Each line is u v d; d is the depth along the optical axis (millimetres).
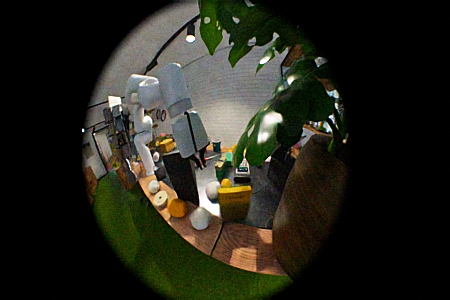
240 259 146
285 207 120
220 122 1564
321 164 57
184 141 220
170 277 326
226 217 269
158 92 173
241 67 985
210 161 656
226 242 201
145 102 156
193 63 1235
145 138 479
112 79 447
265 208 281
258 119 105
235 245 188
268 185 382
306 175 81
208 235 226
